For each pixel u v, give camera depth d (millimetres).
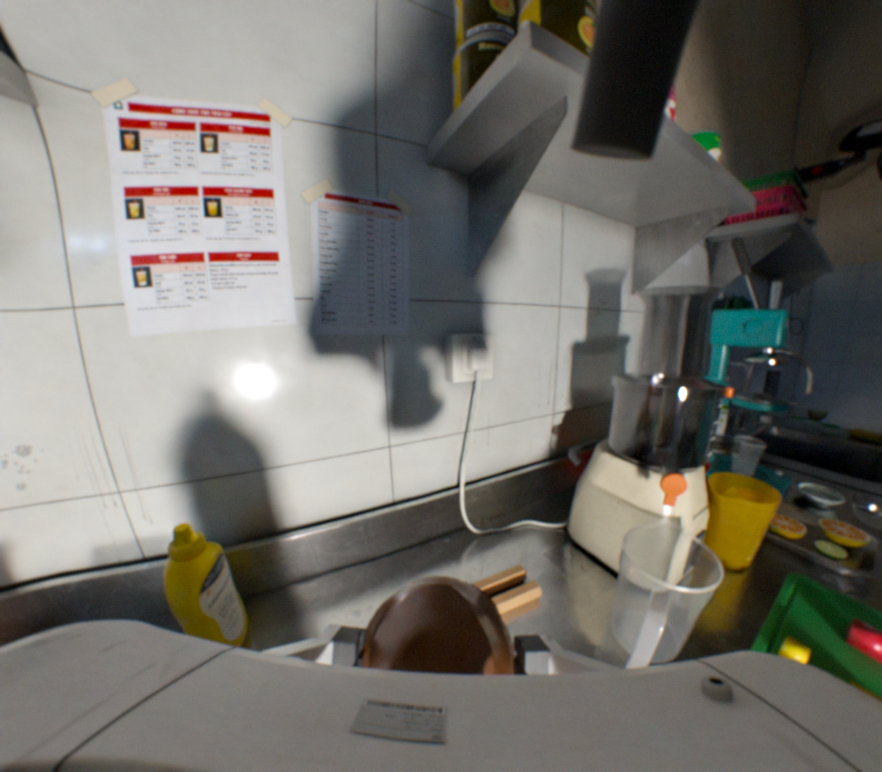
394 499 526
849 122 1583
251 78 305
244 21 283
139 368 321
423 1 368
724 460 765
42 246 247
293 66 322
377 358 462
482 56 331
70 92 233
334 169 378
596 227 628
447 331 509
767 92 1018
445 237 473
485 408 580
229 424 383
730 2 759
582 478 509
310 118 349
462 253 493
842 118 1555
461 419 559
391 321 460
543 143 319
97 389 301
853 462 850
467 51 336
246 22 284
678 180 439
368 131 386
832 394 1912
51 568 297
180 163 295
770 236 757
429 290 479
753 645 283
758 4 846
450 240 478
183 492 368
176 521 369
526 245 550
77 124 240
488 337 513
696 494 383
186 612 261
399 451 512
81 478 304
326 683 55
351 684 56
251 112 316
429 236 461
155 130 274
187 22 260
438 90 415
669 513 376
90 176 255
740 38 831
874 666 246
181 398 350
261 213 350
